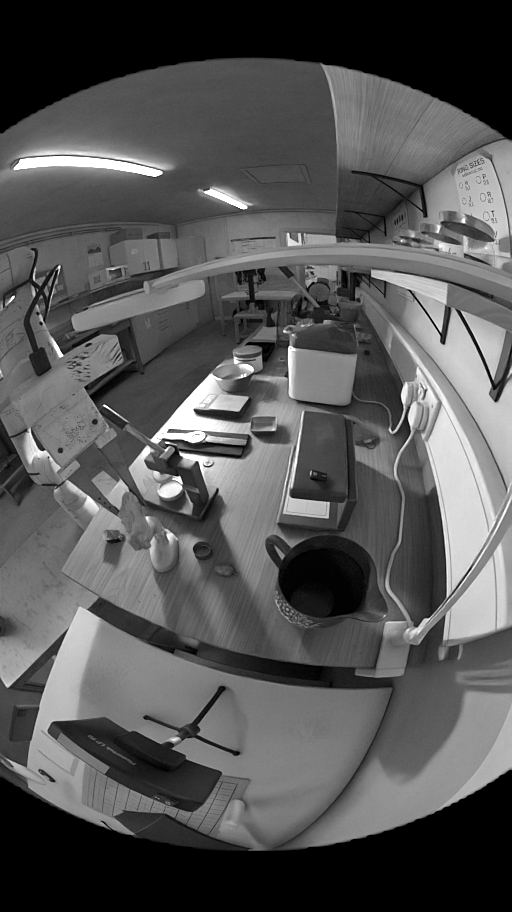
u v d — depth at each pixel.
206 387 0.757
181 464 0.370
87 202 1.063
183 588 0.330
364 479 0.458
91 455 1.966
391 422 0.572
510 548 0.137
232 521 0.415
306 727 0.204
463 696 0.084
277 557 0.318
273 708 0.246
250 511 0.427
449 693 0.109
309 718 0.220
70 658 0.286
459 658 0.144
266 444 0.548
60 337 2.324
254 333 1.154
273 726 0.214
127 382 2.985
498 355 0.202
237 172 1.208
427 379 0.398
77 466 0.249
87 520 0.649
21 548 0.639
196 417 0.641
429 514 0.378
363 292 1.401
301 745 0.170
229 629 0.282
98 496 0.273
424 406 0.378
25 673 0.282
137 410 2.426
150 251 2.847
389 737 0.124
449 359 0.366
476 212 0.094
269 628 0.280
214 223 3.327
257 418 0.599
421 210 0.245
